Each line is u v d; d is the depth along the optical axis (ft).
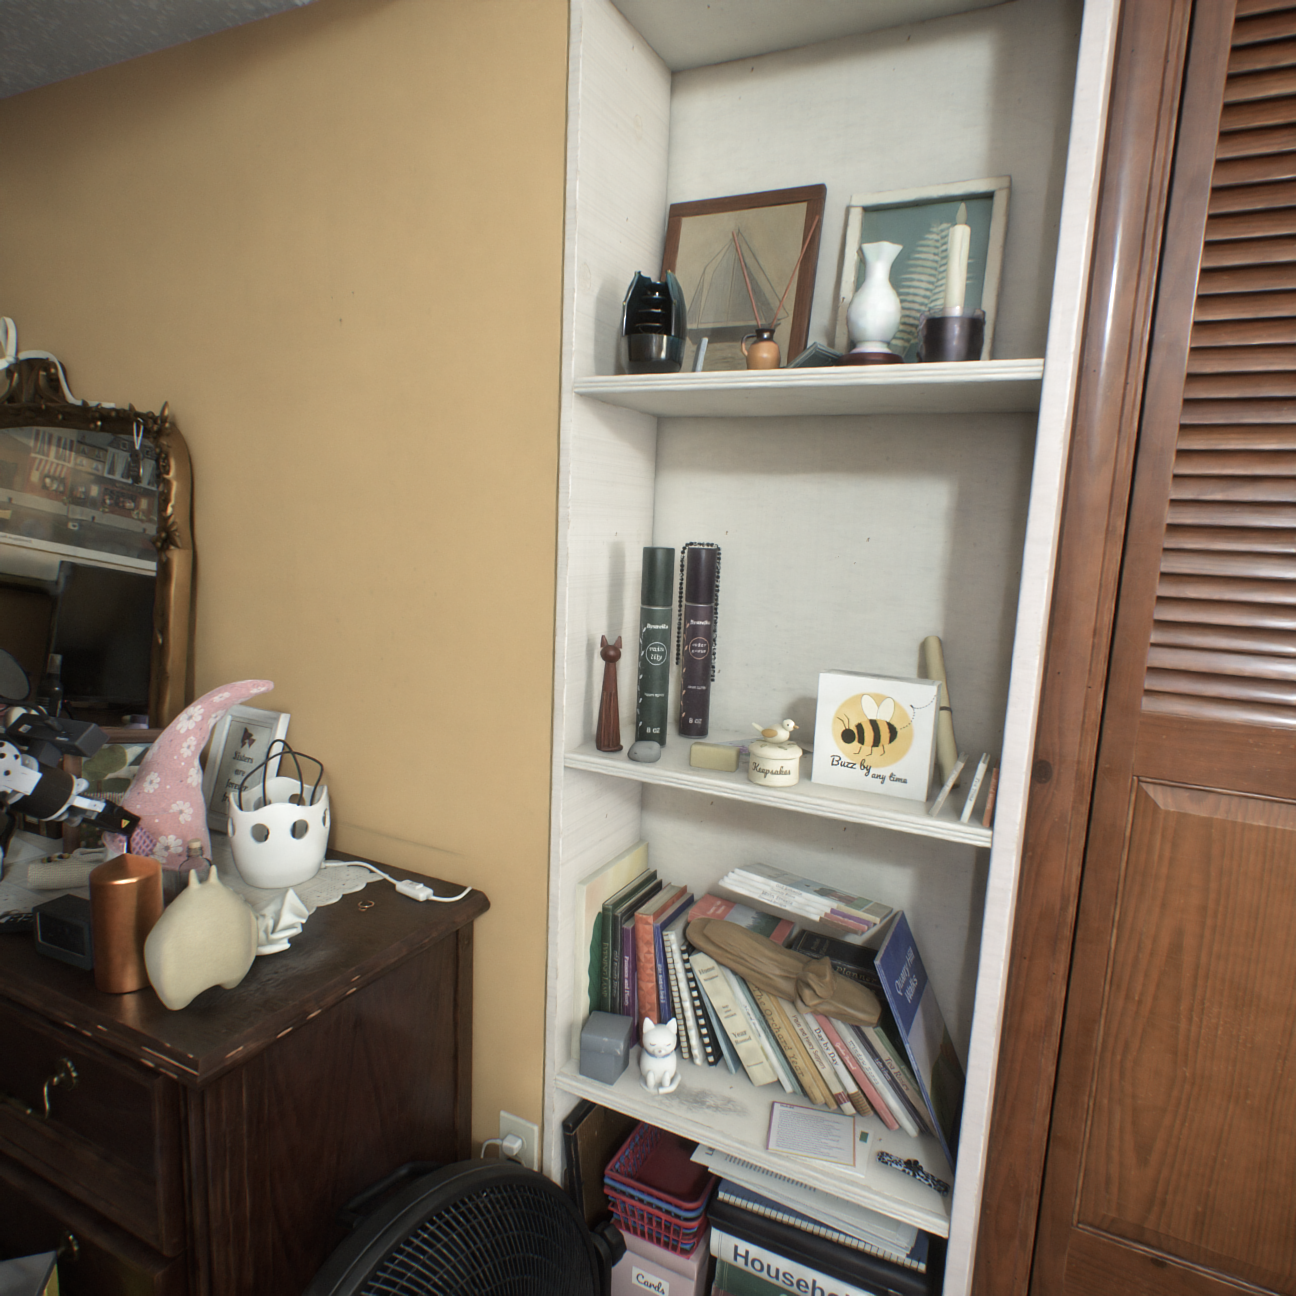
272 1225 3.176
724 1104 3.956
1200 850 3.619
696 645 4.113
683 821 4.580
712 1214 3.831
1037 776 3.730
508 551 3.857
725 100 4.005
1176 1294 3.874
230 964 3.053
